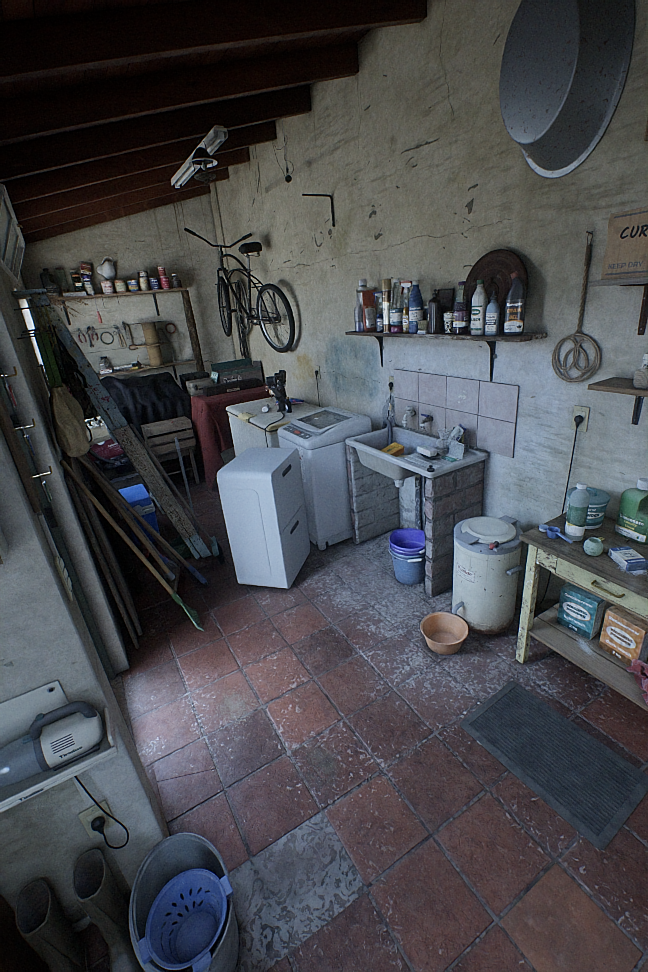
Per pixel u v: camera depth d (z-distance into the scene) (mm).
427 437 3005
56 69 1549
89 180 3094
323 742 1946
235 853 1572
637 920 1299
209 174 2907
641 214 1453
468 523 2379
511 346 2288
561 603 2137
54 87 1965
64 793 1215
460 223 2344
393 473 2805
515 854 1491
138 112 2173
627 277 1541
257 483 2679
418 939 1312
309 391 4394
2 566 967
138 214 4860
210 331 5643
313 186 3386
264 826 1647
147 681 2361
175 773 1869
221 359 5824
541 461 2324
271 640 2570
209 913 1291
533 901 1368
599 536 1922
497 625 2374
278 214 3960
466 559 2290
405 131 2483
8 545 961
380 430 3228
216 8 1722
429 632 2485
